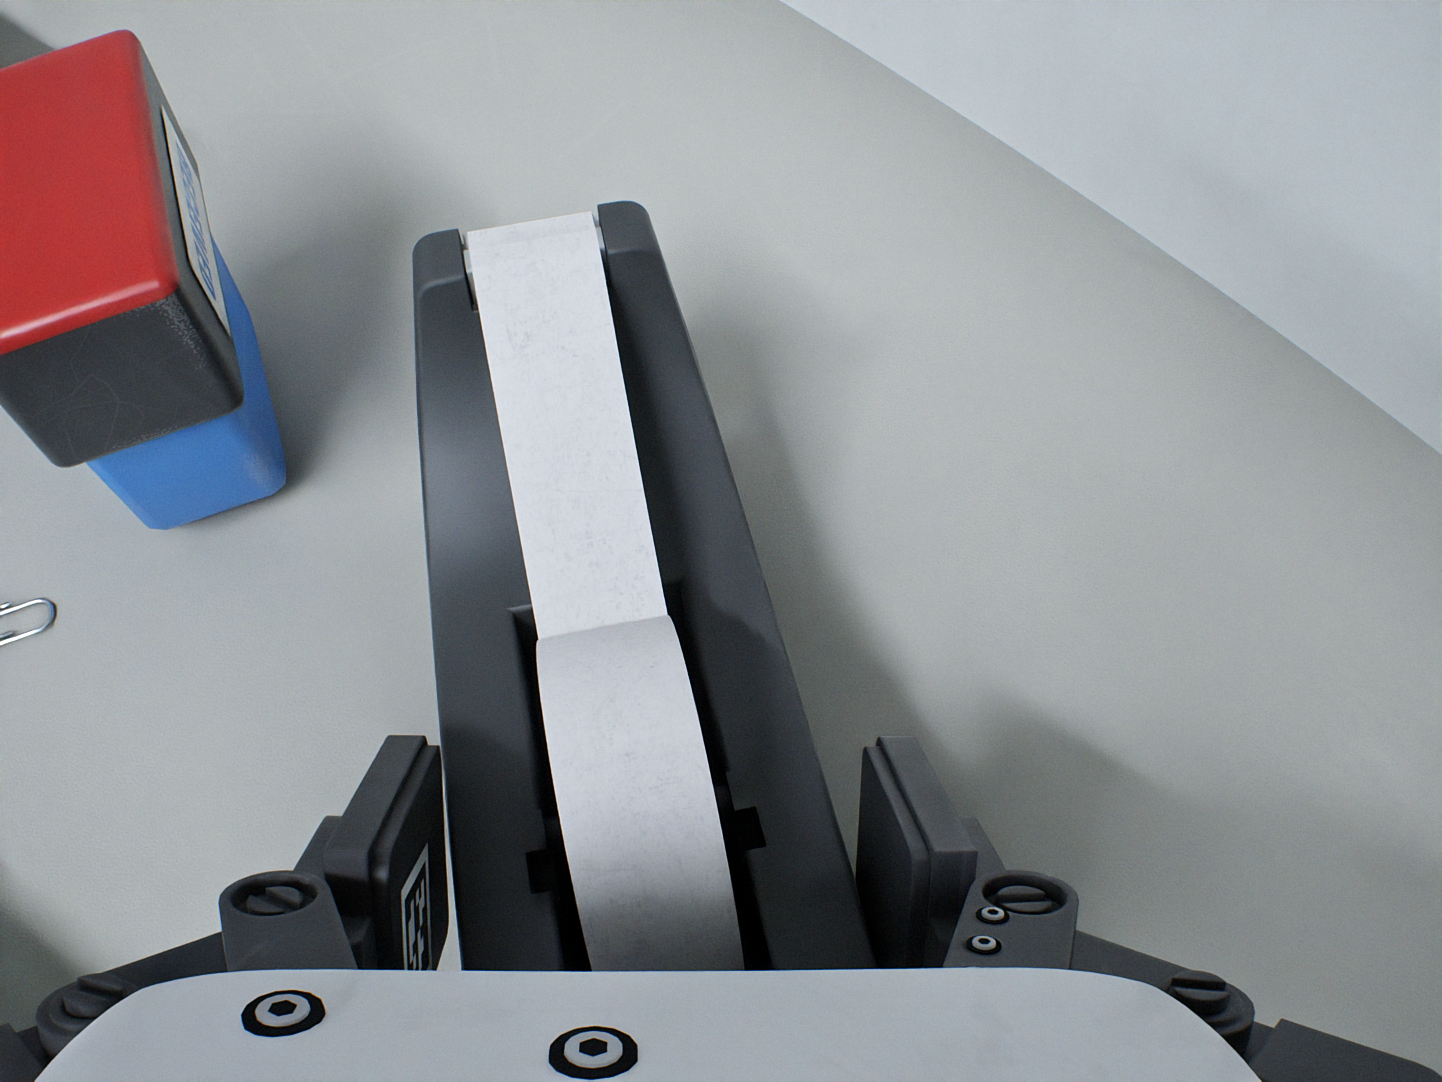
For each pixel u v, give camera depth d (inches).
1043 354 10.11
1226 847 8.43
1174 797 8.58
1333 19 7.84
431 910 6.53
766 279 10.38
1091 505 9.54
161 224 6.80
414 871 6.01
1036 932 4.98
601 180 10.81
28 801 8.43
